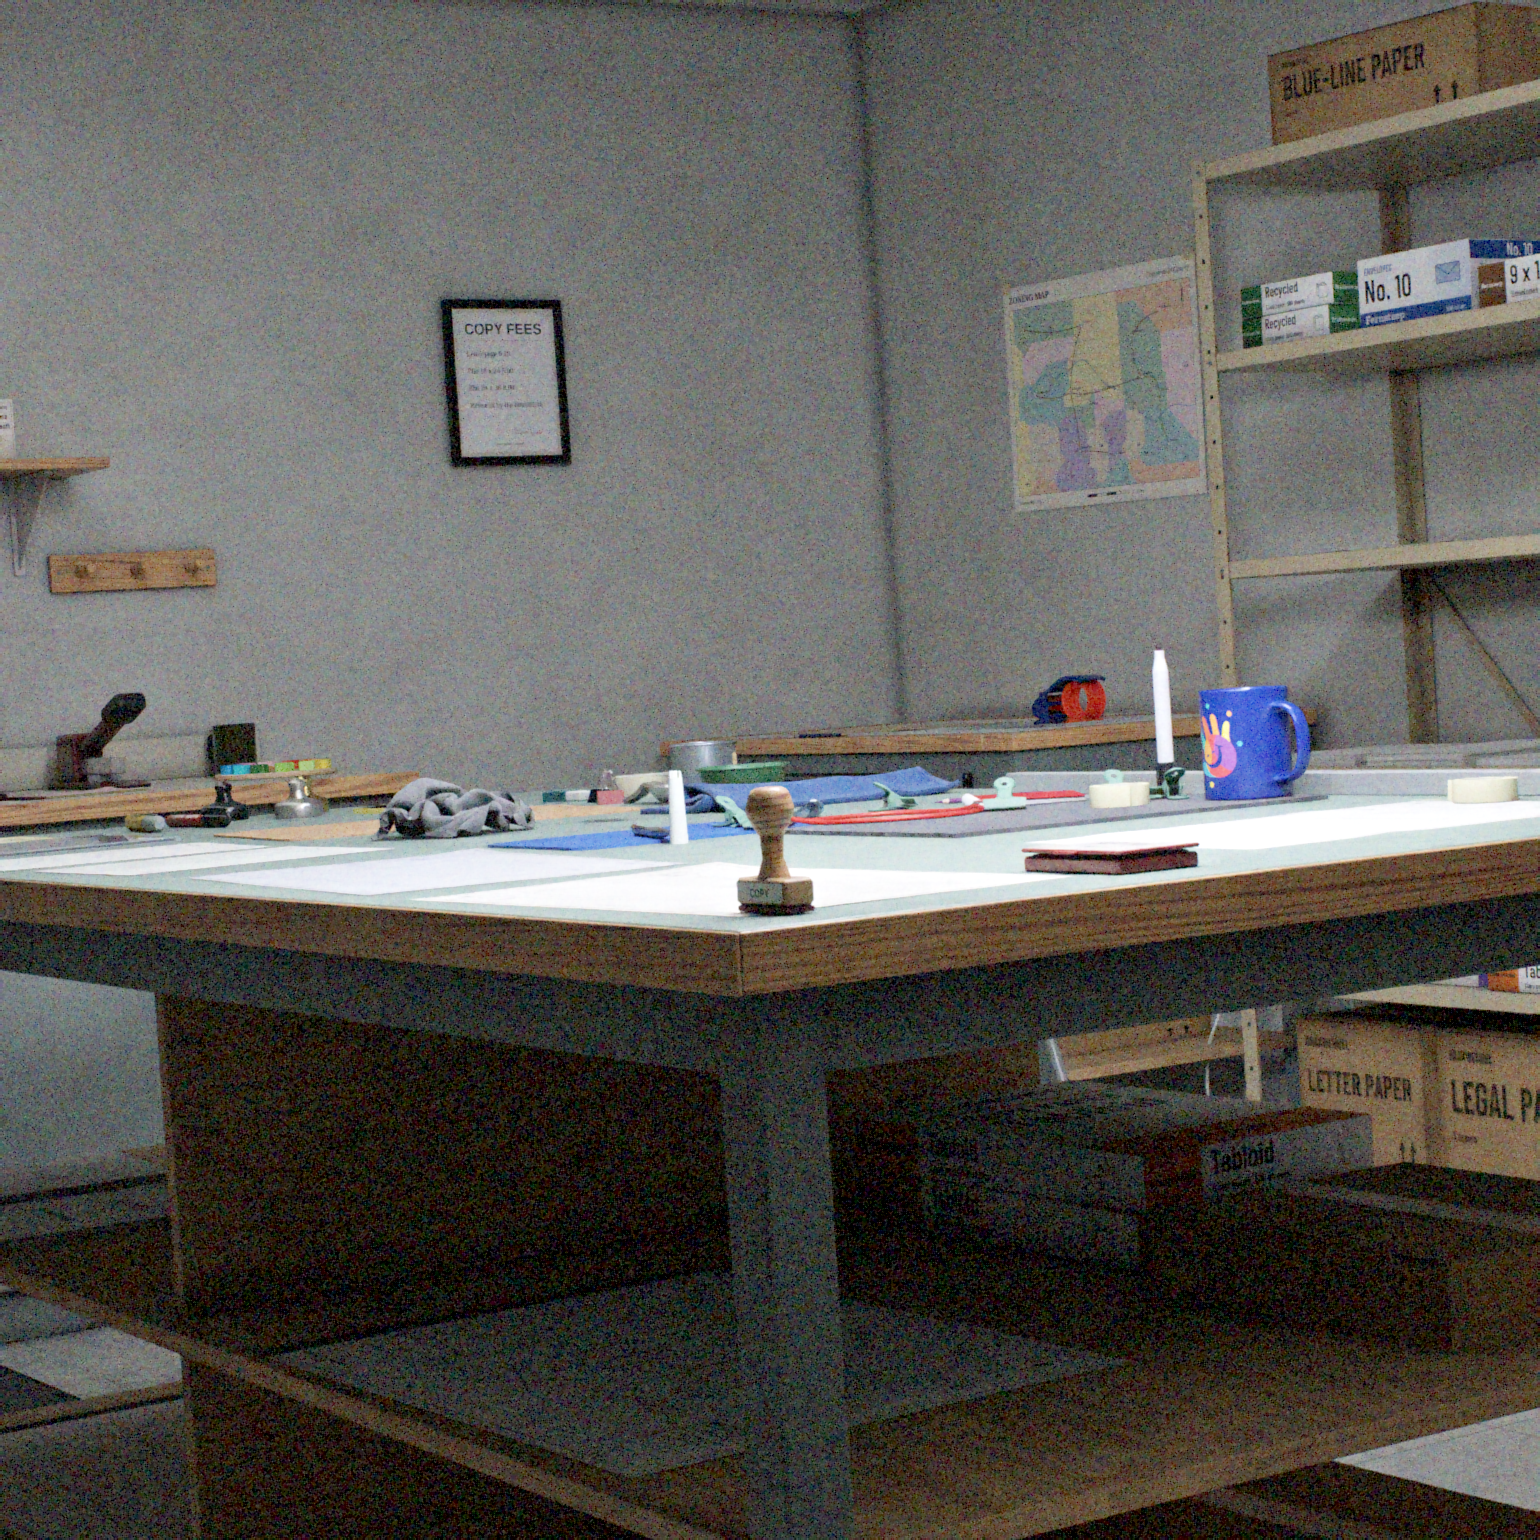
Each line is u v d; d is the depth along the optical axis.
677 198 6.784
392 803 3.336
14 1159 5.341
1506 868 2.285
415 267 6.455
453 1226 3.057
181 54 6.190
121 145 6.124
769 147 6.907
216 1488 2.927
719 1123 3.216
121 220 6.124
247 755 6.073
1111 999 2.147
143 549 6.144
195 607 6.201
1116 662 6.437
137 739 6.117
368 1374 2.622
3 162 6.000
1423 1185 2.784
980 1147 3.017
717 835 2.955
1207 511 6.170
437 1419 2.452
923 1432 2.314
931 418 6.907
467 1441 2.377
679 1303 2.829
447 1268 3.054
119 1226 3.407
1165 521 6.277
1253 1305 2.644
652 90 6.752
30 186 6.028
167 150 6.174
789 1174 1.994
